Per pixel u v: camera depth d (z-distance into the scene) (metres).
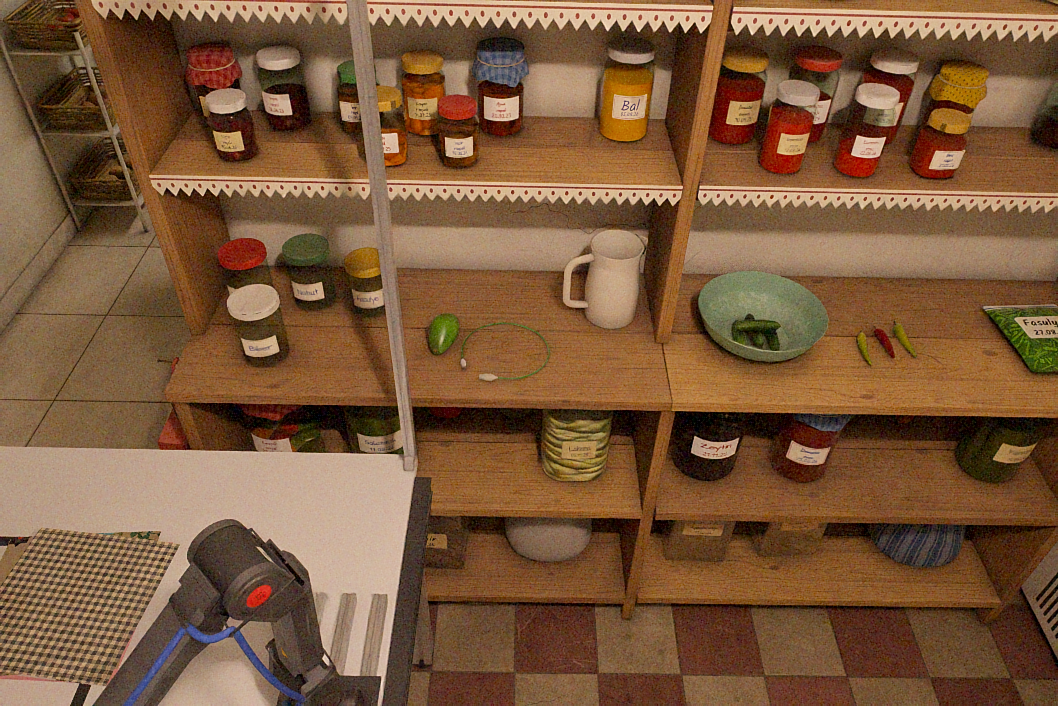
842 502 1.733
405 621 1.230
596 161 1.390
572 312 1.654
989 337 1.625
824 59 1.363
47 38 2.746
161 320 2.835
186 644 0.760
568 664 1.932
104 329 2.793
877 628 2.019
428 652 1.861
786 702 1.875
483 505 1.706
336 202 1.649
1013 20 1.153
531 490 1.738
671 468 1.793
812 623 2.025
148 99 1.321
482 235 1.703
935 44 1.426
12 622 1.206
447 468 1.778
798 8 1.144
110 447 2.400
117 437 2.430
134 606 1.230
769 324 1.573
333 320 1.618
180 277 1.479
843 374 1.533
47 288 2.955
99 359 2.680
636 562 1.849
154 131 1.344
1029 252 1.729
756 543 2.030
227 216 1.673
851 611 2.053
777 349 1.553
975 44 1.426
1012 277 1.774
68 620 1.211
